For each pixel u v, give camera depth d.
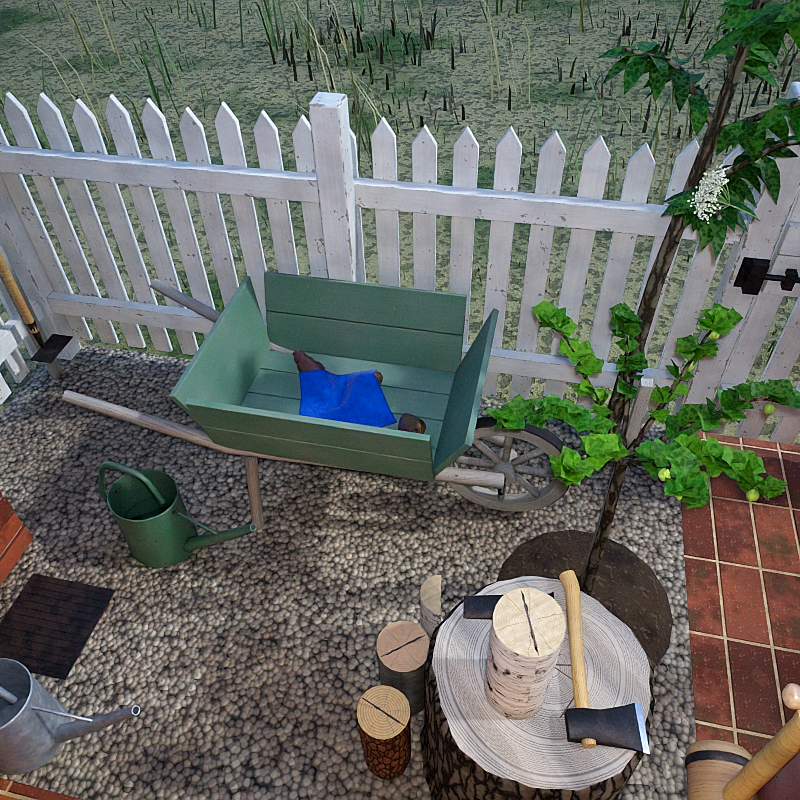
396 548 2.068
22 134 2.083
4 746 1.553
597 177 1.791
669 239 1.687
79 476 2.285
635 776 1.624
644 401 1.415
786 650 1.831
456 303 1.984
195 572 2.026
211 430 1.813
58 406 2.513
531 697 1.204
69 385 2.589
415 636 1.601
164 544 1.970
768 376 2.063
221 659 1.841
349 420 1.958
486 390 2.398
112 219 2.234
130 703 1.766
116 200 2.177
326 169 1.805
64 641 1.880
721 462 1.304
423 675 1.600
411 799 1.600
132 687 1.794
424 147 1.836
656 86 1.399
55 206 2.248
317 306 2.083
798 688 0.745
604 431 1.400
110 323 2.592
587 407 2.351
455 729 1.263
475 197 1.858
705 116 1.421
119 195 2.170
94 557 2.068
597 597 1.888
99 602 1.959
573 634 1.357
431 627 1.704
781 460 2.276
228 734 1.708
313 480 2.253
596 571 1.799
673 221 1.653
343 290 2.040
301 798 1.606
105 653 1.860
